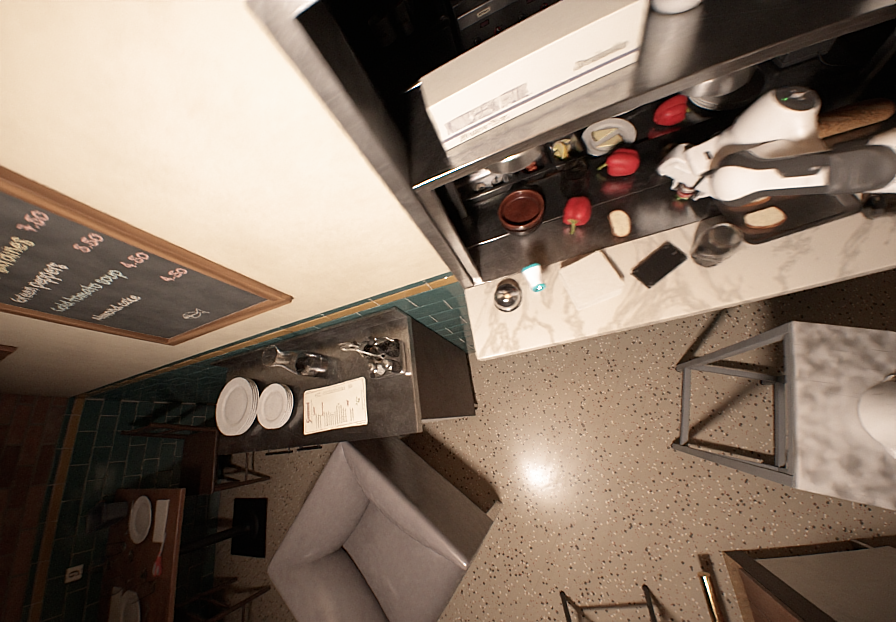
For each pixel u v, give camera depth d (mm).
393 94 1927
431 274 835
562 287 826
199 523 2147
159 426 1648
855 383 593
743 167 470
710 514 1200
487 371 1791
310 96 358
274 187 481
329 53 346
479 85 430
